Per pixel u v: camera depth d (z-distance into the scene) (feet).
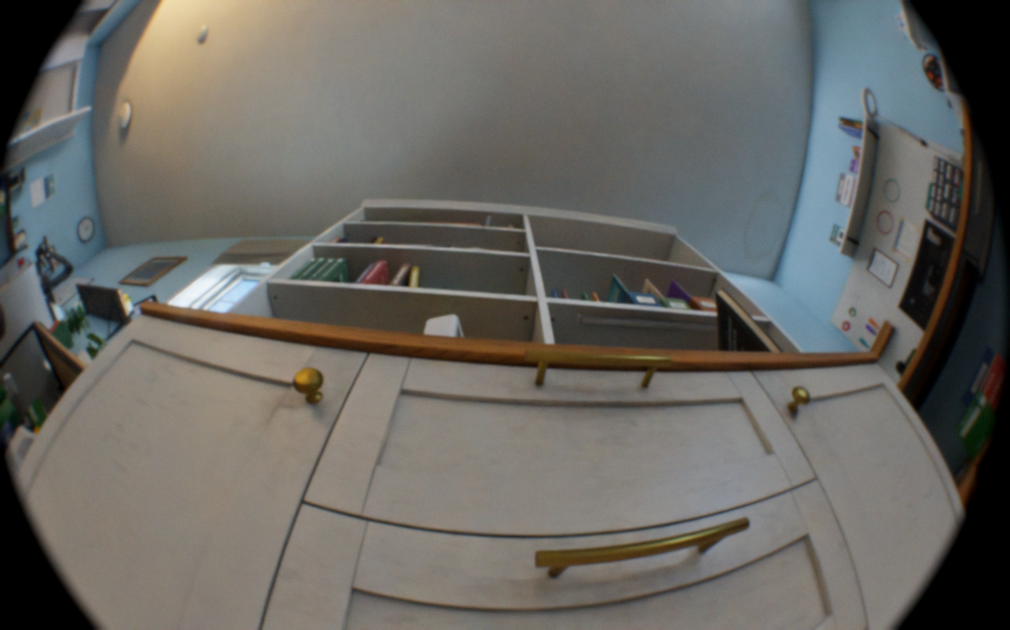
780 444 0.877
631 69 4.784
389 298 2.751
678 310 2.778
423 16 4.373
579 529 0.700
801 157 5.079
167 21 2.938
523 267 3.644
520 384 1.175
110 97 3.505
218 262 5.112
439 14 4.363
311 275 3.109
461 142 5.711
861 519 0.453
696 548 0.607
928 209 1.499
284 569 0.494
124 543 0.291
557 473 0.883
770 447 0.882
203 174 5.716
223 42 3.987
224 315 1.277
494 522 0.716
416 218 5.108
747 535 0.600
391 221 4.754
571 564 0.515
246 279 5.714
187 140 5.168
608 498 0.780
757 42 3.873
